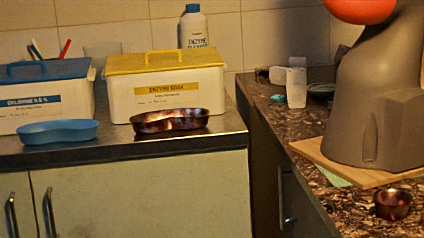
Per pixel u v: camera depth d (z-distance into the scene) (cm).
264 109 181.3
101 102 198.7
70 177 165.4
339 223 114.5
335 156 137.3
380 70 130.7
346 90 135.0
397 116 127.7
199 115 173.0
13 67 184.9
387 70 130.5
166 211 171.1
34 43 207.6
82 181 166.0
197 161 168.1
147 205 170.0
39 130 169.9
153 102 175.6
